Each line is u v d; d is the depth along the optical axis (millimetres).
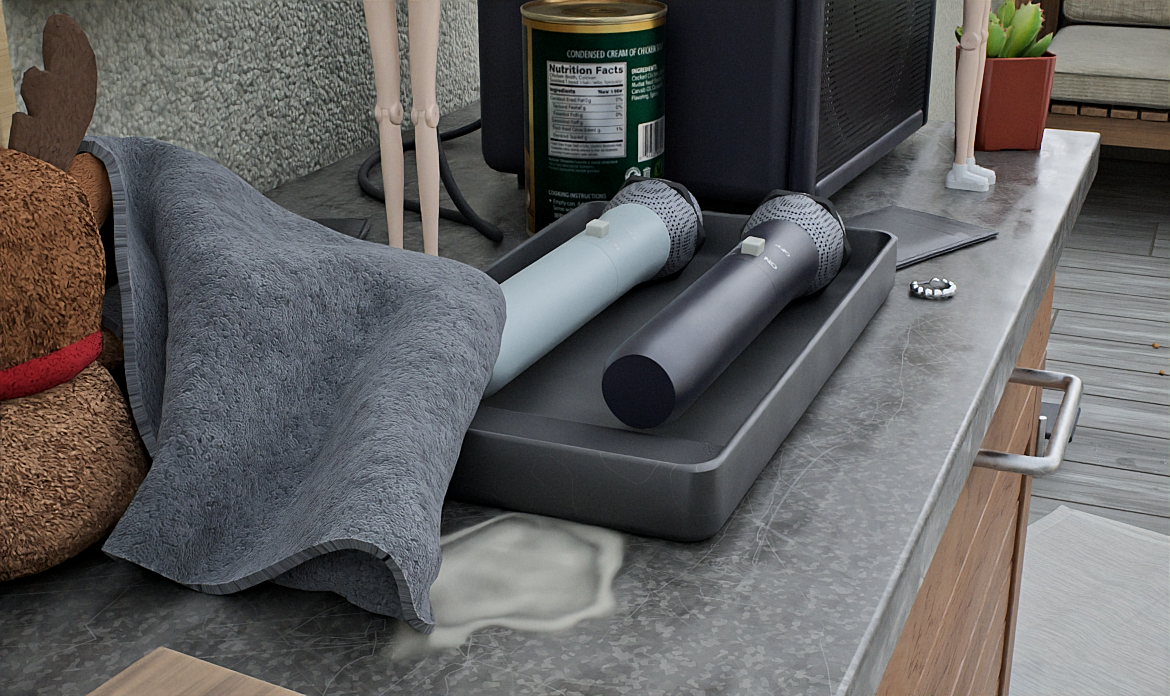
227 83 913
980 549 906
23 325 461
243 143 937
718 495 512
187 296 510
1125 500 2323
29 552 473
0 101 580
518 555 509
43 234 462
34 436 473
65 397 485
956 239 834
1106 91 3508
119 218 517
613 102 805
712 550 514
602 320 715
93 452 489
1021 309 743
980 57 935
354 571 471
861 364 672
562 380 646
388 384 507
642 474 511
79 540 486
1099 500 2324
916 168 998
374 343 542
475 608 479
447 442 501
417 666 448
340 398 531
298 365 524
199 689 347
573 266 655
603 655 454
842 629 467
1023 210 903
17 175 465
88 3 793
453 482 542
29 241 458
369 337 545
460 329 540
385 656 454
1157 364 2847
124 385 568
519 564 505
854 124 921
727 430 597
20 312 459
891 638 497
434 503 468
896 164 1008
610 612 477
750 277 642
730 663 449
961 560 820
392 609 469
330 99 1021
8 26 744
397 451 473
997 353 685
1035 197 930
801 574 498
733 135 866
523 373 653
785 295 669
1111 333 3003
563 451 520
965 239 837
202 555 488
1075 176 977
